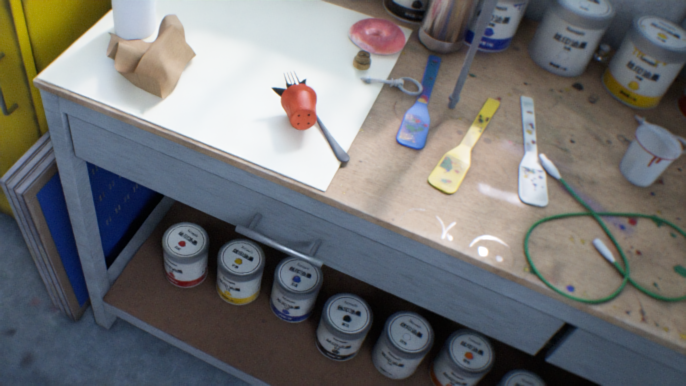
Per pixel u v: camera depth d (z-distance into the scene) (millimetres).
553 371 1391
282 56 1043
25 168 1321
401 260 884
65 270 1517
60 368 1570
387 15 1131
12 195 1308
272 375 1394
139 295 1522
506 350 1428
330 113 957
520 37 1101
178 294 1524
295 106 894
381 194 861
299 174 878
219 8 1130
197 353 1458
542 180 875
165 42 981
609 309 745
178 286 1537
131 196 1692
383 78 1011
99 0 1370
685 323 729
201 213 1680
